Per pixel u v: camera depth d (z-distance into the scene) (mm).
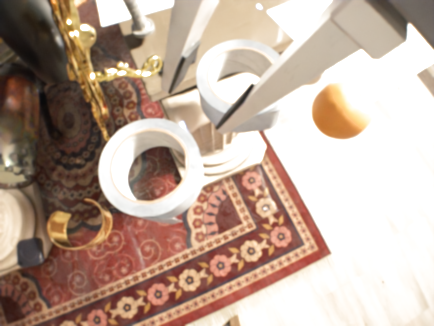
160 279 975
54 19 265
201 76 299
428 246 974
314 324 911
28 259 279
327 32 71
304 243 997
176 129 279
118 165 285
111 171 267
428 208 1021
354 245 992
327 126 280
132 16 349
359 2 57
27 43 280
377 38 62
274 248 996
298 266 972
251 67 339
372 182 1066
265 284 957
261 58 313
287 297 945
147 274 982
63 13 181
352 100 259
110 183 264
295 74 90
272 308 936
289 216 1031
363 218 1022
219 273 975
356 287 944
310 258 979
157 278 977
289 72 91
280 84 97
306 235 1006
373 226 1011
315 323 912
